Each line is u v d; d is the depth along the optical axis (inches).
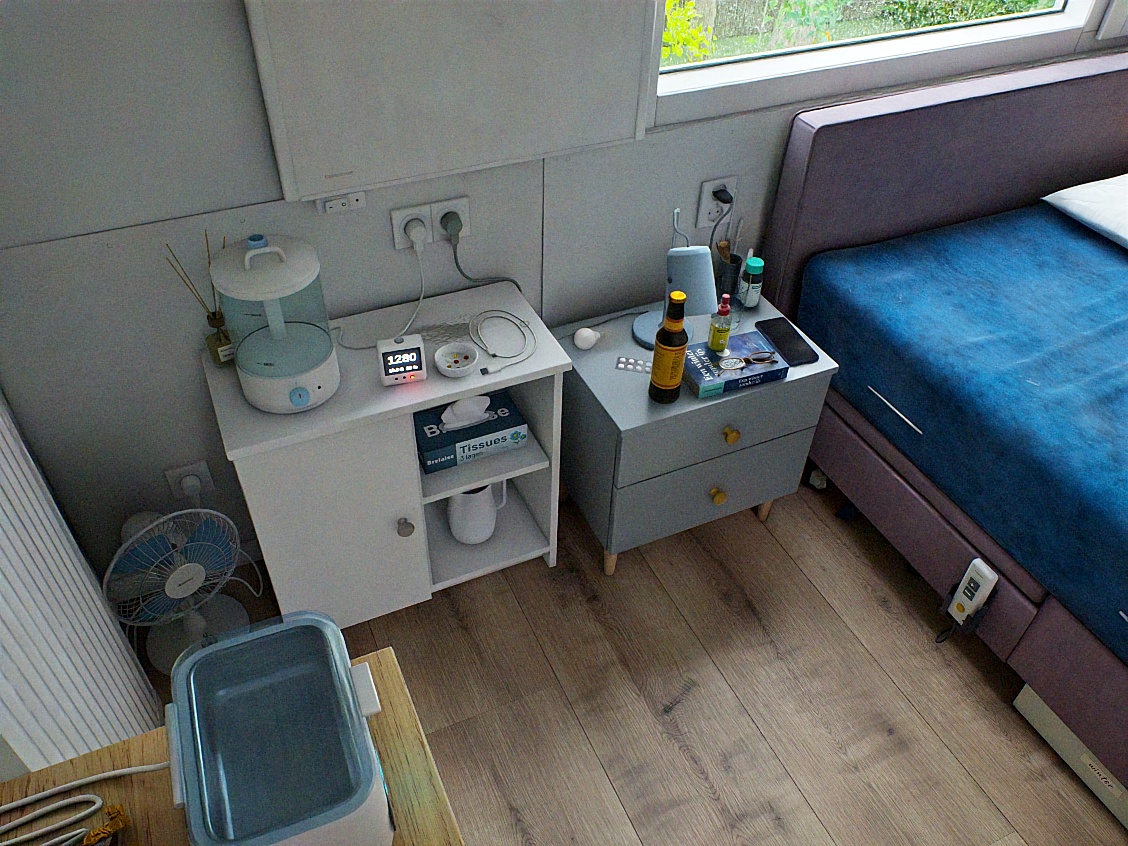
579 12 59.44
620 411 66.60
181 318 62.81
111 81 51.81
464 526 76.78
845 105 73.65
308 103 55.77
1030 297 73.59
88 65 50.81
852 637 75.95
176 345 63.97
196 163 56.75
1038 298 73.51
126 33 50.60
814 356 71.55
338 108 56.75
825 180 74.11
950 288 74.33
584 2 59.14
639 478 69.99
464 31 57.01
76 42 49.86
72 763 28.56
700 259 65.09
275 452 58.14
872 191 77.18
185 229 58.91
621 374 69.90
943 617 77.71
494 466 71.45
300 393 57.26
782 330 74.12
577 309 77.95
